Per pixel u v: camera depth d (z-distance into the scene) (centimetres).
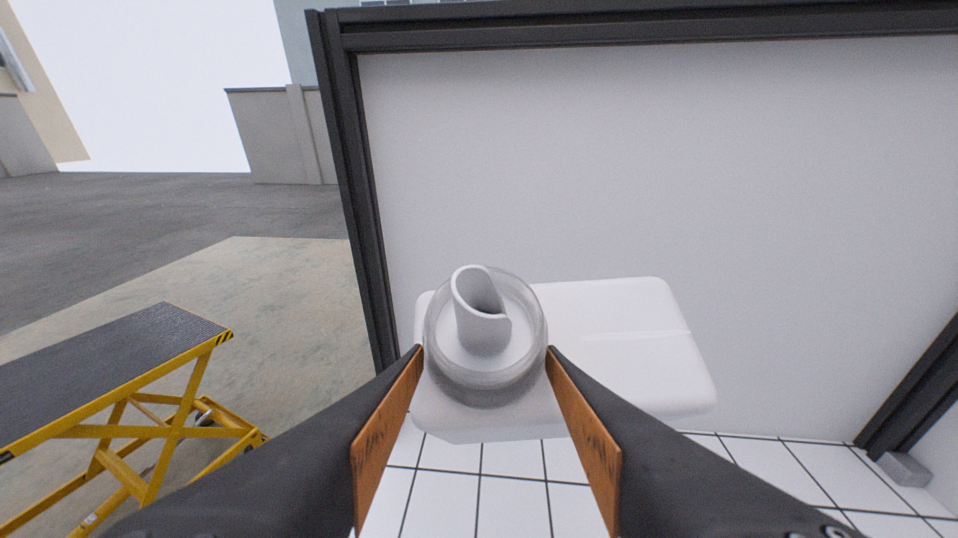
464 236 49.6
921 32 32.8
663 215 45.1
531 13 33.3
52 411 77.7
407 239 50.8
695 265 47.9
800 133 39.1
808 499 51.6
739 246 46.0
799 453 58.6
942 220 41.8
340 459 6.6
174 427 101.3
